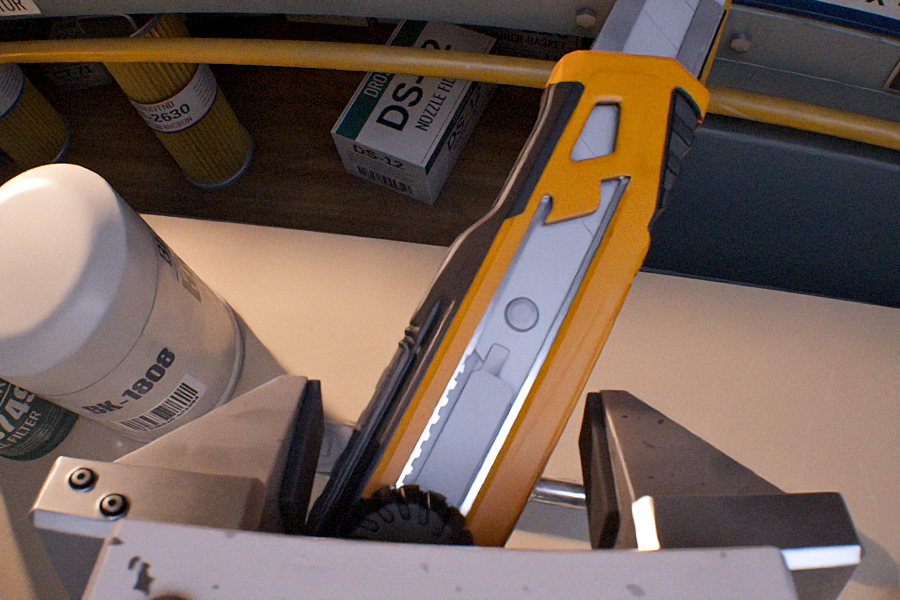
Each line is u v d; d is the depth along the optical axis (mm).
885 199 460
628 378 450
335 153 803
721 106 401
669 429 108
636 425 109
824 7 358
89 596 61
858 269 565
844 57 370
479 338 122
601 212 126
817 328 448
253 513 85
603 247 122
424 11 416
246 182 802
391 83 730
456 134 744
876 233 505
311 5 425
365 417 120
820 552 80
